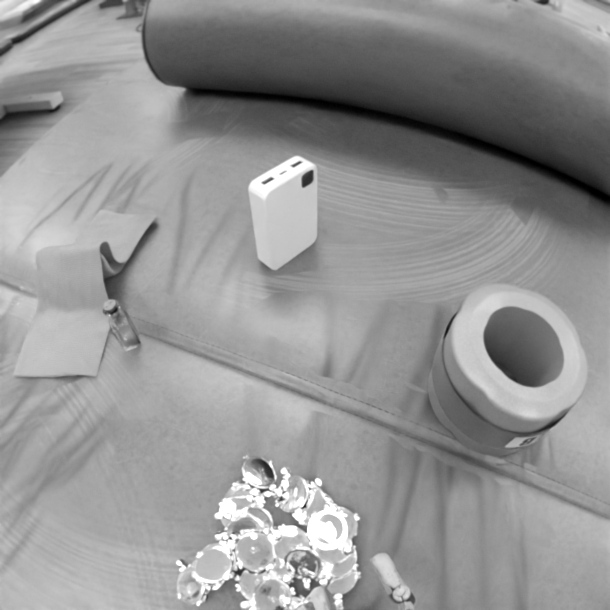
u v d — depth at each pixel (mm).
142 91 665
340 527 357
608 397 417
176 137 586
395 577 301
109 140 602
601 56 334
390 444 407
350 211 512
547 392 315
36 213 546
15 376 447
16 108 1631
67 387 438
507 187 536
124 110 640
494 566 361
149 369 441
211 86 589
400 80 463
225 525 377
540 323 349
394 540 373
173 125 602
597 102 366
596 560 356
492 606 348
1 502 394
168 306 468
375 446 406
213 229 505
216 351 451
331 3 403
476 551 367
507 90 412
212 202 523
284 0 413
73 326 461
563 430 406
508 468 401
